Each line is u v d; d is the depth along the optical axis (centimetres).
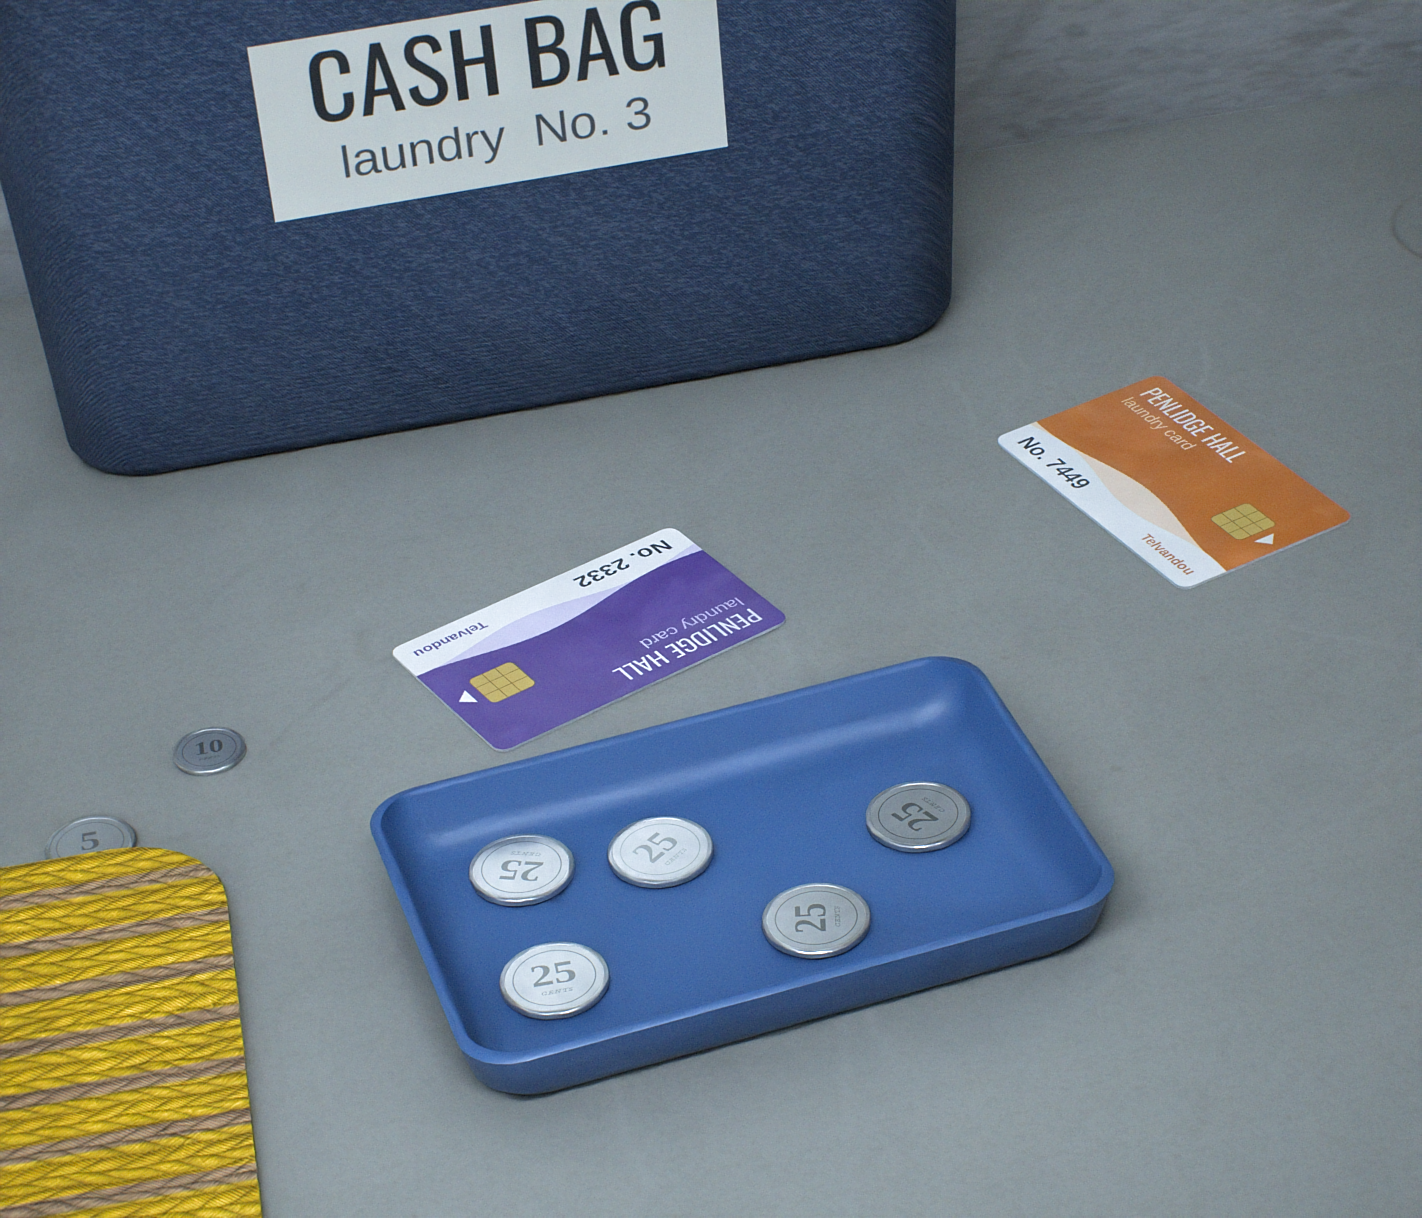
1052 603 93.7
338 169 96.5
